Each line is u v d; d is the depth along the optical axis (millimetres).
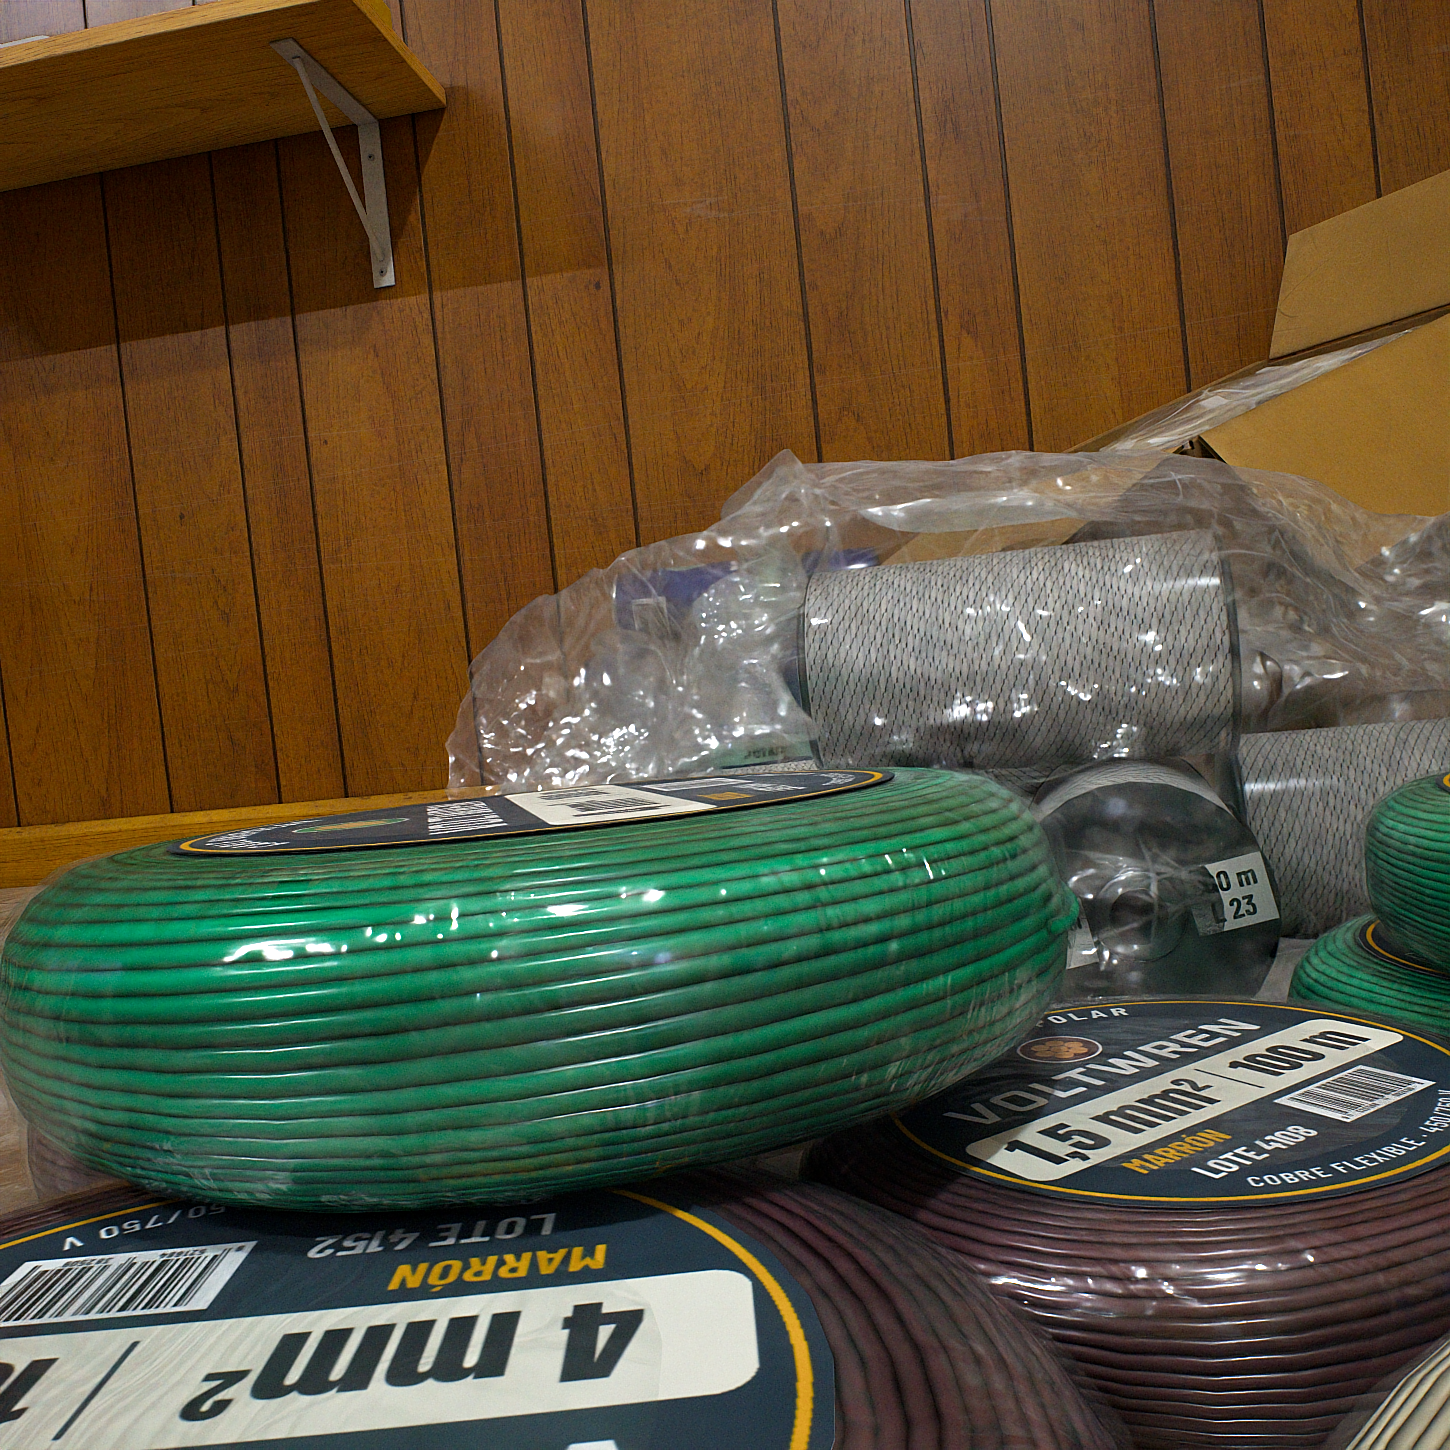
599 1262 228
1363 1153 274
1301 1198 256
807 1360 189
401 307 1389
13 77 1191
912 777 355
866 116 1308
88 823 1474
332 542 1417
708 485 1355
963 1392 179
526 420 1377
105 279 1435
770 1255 225
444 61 1365
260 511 1426
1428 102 1232
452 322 1382
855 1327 199
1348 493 813
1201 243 1271
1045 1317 249
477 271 1375
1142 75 1268
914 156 1304
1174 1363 237
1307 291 1168
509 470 1384
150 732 1462
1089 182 1282
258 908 243
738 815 278
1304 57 1245
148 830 1457
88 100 1255
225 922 243
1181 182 1269
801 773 417
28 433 1460
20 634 1477
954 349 1311
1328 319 1137
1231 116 1259
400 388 1395
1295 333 1170
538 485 1380
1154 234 1276
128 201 1425
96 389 1445
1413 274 1062
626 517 1369
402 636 1412
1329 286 1145
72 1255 251
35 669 1477
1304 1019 369
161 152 1394
